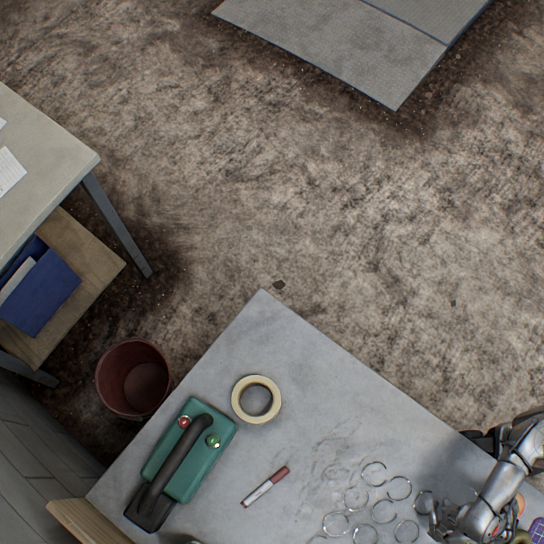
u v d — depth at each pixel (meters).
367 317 2.103
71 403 1.992
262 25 2.643
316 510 1.121
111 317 2.113
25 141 1.354
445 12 2.611
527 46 2.642
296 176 2.322
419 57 2.507
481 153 2.367
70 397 2.000
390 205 2.270
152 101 2.486
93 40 2.666
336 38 2.578
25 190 1.298
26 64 2.630
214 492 1.138
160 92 2.505
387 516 1.112
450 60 2.575
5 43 2.713
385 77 2.493
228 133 2.407
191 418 1.114
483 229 2.230
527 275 2.154
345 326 2.092
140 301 2.136
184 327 2.097
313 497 1.132
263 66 2.551
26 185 1.303
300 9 2.649
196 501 1.130
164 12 2.724
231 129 2.414
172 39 2.639
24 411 1.676
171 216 2.264
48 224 1.963
